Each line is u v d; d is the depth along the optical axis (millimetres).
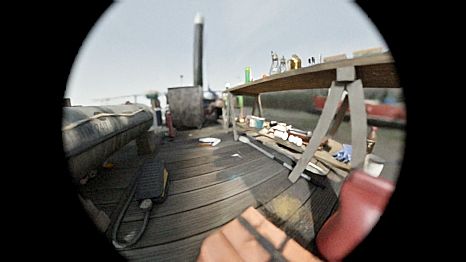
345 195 192
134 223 279
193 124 2004
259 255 197
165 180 568
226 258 190
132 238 214
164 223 328
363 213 127
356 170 178
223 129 2127
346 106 573
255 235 262
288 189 556
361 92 240
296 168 576
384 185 106
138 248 191
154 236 257
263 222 327
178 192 540
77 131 169
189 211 421
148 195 409
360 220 124
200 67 3183
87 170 201
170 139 1448
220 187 615
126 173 607
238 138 1525
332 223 197
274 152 1086
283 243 225
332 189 468
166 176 621
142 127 749
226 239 262
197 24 2698
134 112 625
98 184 404
